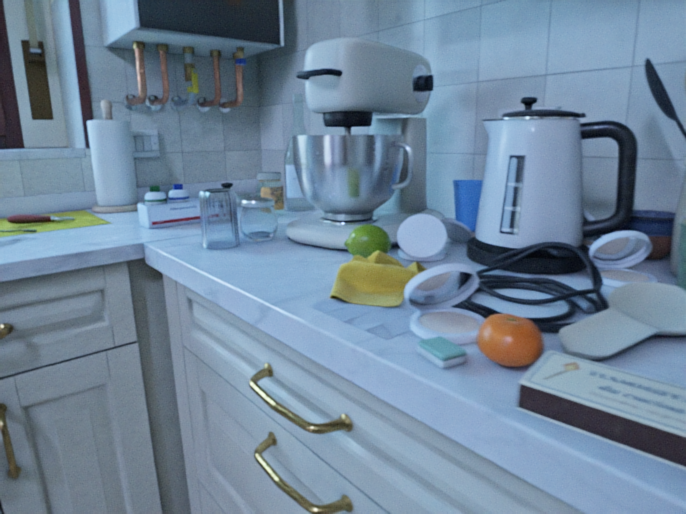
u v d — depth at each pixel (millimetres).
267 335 609
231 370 719
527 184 630
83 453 880
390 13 1116
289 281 617
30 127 1406
